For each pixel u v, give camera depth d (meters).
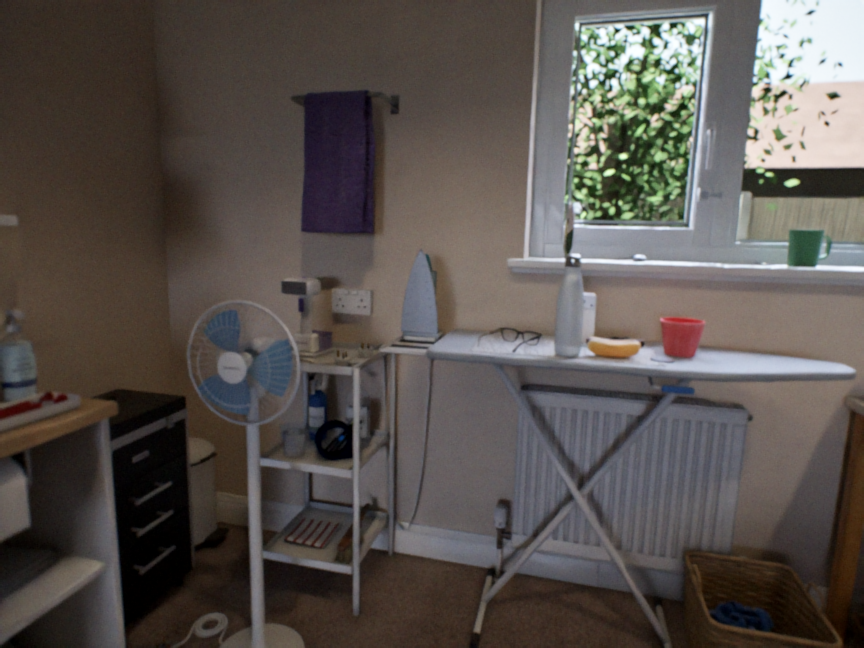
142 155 2.003
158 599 1.775
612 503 1.760
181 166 2.076
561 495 1.793
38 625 1.387
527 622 1.708
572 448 1.766
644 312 1.735
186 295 2.157
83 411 1.163
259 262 2.054
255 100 1.960
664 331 1.485
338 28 1.845
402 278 1.921
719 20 1.756
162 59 2.028
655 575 1.835
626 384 1.783
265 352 1.297
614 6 1.825
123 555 1.559
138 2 1.940
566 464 1.773
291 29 1.887
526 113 1.735
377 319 1.968
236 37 1.942
